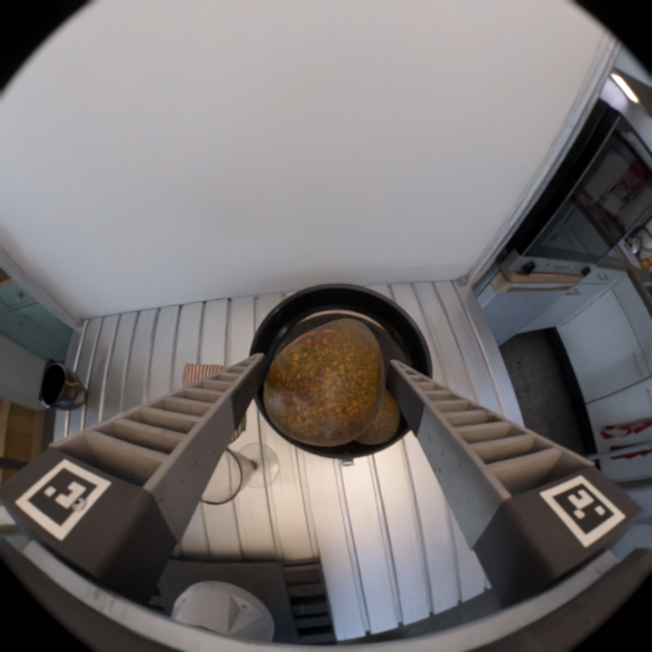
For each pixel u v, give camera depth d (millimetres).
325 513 286
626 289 825
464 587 221
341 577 238
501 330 1121
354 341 140
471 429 70
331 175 264
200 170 223
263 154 226
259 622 147
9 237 165
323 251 379
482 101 179
